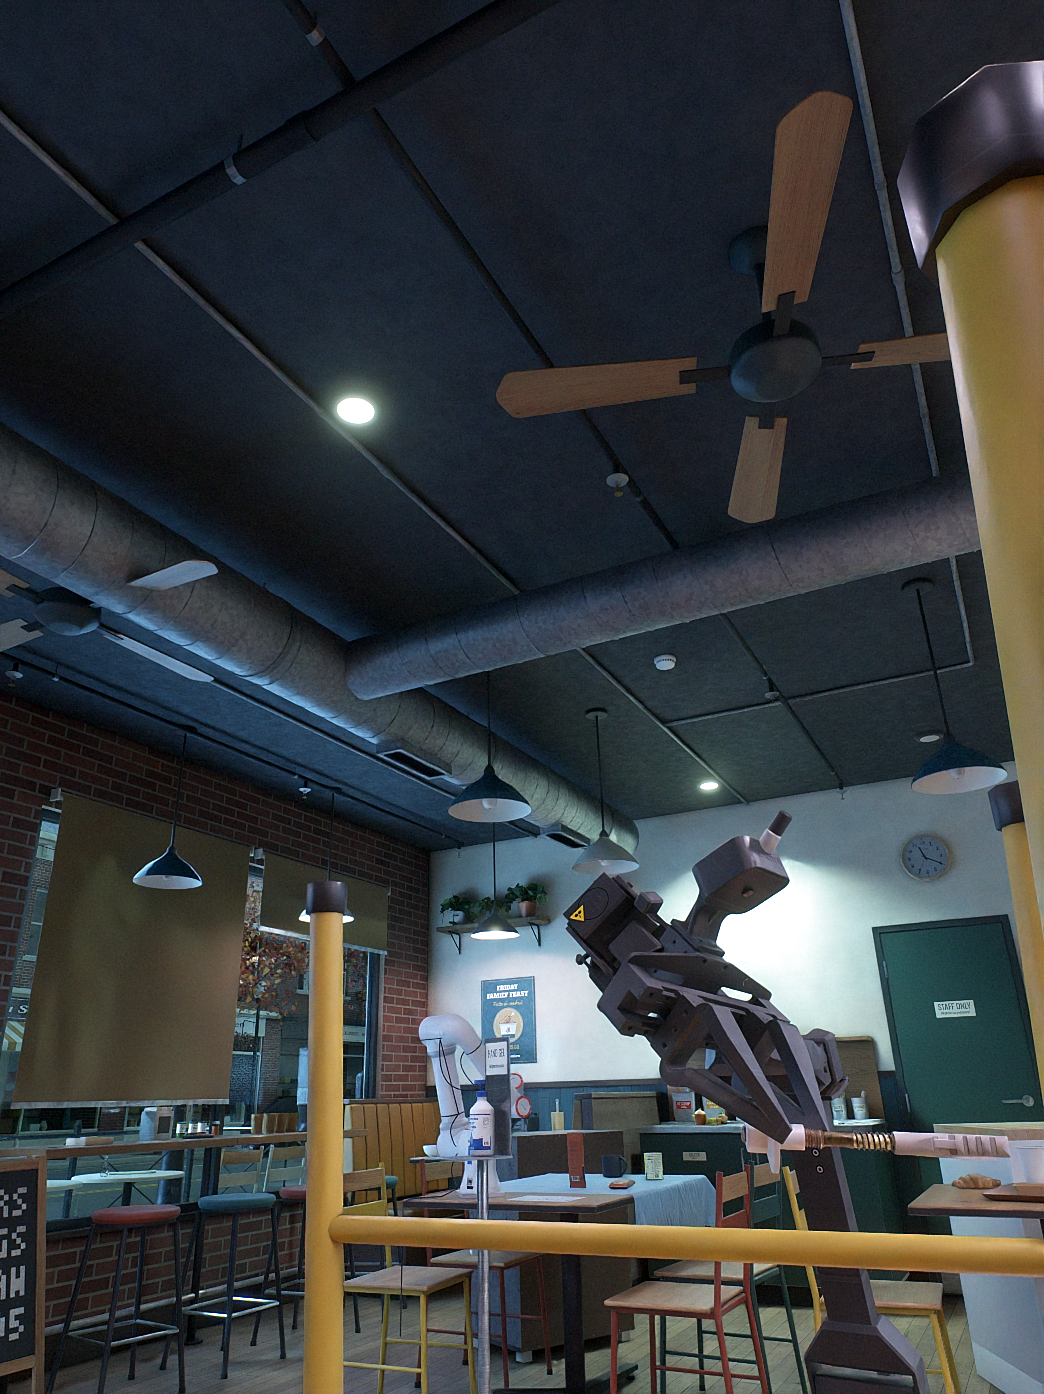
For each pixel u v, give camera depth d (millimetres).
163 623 3209
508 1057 2797
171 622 3209
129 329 2528
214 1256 5150
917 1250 404
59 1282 4353
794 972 6234
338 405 2790
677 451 3060
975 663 4642
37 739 4820
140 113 1980
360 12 1806
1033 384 120
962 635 4352
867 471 3182
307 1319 512
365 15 1811
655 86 1952
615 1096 5709
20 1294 3633
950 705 5144
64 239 2262
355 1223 524
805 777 6263
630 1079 6490
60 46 1851
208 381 2716
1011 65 134
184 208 2049
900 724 5394
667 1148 5668
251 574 3708
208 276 2372
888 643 4412
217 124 2006
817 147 1683
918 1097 5664
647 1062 6486
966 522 2883
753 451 2479
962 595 3998
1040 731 111
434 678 3768
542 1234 476
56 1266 4355
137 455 3016
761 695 4954
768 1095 521
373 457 3030
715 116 2014
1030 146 128
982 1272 395
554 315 2516
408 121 2009
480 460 3080
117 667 4462
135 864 5130
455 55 1762
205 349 2601
